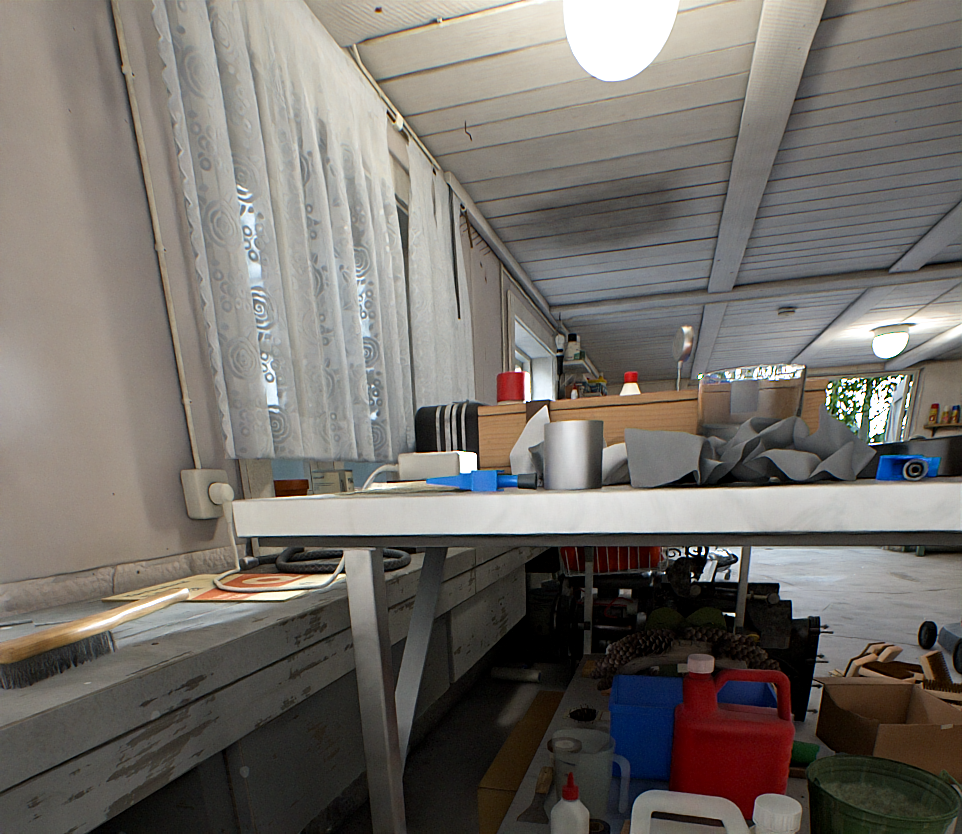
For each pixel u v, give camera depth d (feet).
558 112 5.813
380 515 1.566
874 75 5.411
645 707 4.091
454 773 6.557
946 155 6.842
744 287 11.384
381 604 1.827
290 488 4.716
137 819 2.298
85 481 2.957
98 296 2.964
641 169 6.970
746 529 1.336
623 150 6.529
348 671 2.897
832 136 6.381
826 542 1.335
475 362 8.480
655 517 1.381
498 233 8.668
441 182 6.231
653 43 3.870
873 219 8.573
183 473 3.511
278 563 3.664
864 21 4.741
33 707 1.492
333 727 2.846
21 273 2.615
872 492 1.248
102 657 1.920
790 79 5.291
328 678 2.726
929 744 5.834
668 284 11.232
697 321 14.065
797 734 7.211
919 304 13.219
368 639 1.829
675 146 6.487
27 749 1.434
